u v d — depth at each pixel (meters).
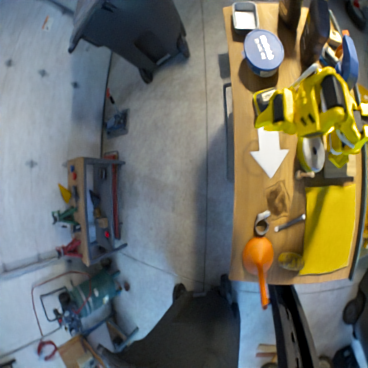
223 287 1.074
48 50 0.943
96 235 1.775
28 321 0.697
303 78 0.129
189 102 1.394
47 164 1.214
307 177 0.336
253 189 0.416
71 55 1.289
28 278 0.874
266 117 0.203
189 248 1.440
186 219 1.445
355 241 0.232
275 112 0.178
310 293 0.882
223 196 1.280
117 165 1.731
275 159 0.380
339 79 0.084
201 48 1.309
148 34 1.016
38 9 0.556
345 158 0.243
